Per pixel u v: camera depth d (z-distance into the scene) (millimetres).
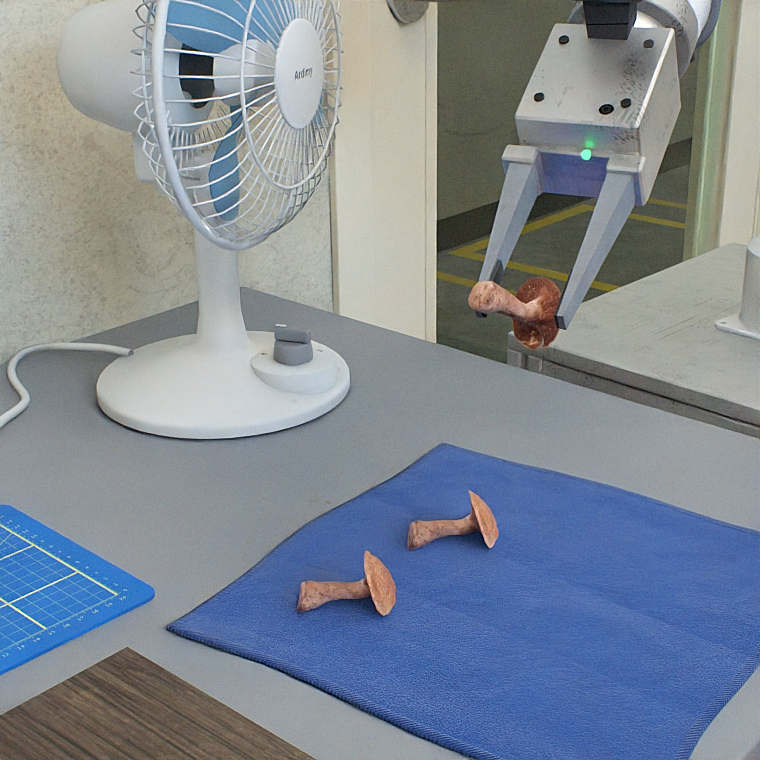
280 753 657
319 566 826
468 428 1021
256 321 1256
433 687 707
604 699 696
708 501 904
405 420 1037
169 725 679
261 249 1373
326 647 743
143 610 786
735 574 809
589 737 667
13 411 1046
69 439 1013
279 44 937
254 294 1331
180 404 1021
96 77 979
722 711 689
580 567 821
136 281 1259
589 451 980
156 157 1021
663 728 671
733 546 841
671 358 1146
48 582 811
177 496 922
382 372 1131
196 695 702
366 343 1197
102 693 705
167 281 1288
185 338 1143
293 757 654
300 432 1019
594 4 741
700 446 986
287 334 1053
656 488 923
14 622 770
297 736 674
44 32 1118
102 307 1236
